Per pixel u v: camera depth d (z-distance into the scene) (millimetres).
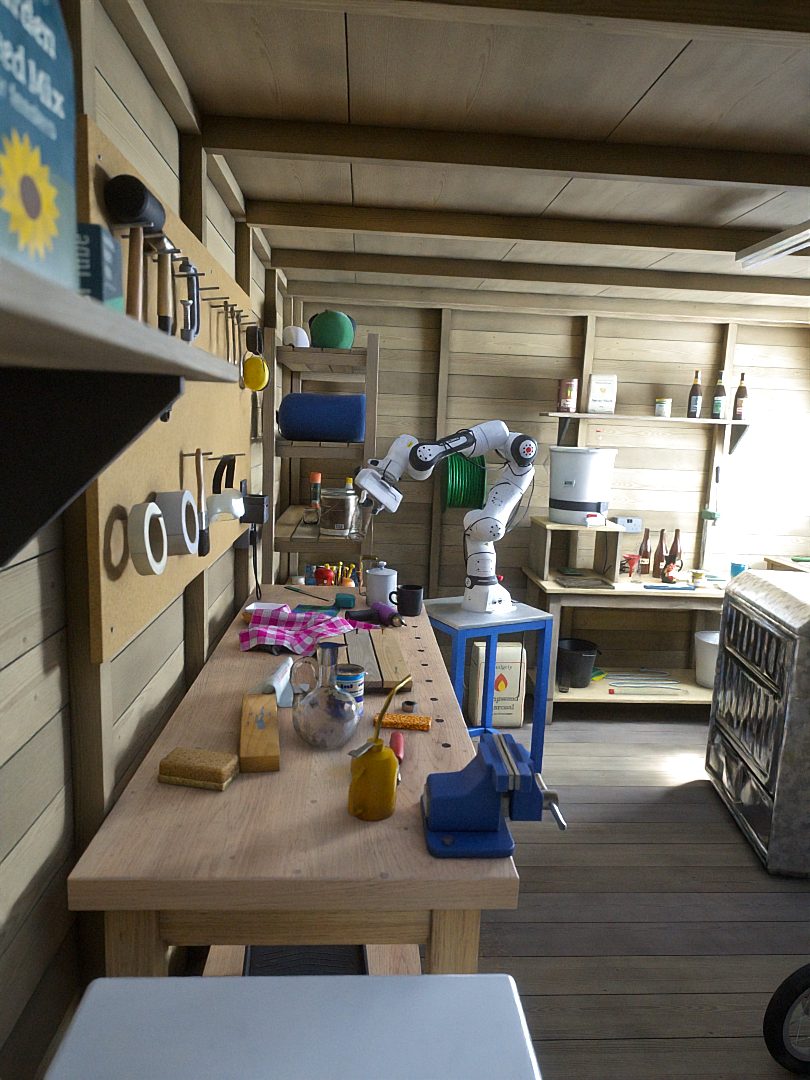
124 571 1127
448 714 1571
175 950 1826
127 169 1084
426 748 1401
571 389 3852
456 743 1429
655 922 2273
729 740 2969
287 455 2817
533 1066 769
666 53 1294
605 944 2166
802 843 2487
